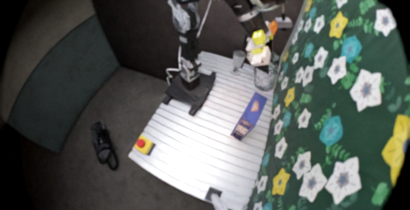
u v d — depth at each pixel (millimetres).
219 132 583
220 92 718
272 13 609
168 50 1301
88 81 1484
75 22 832
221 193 418
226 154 535
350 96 130
